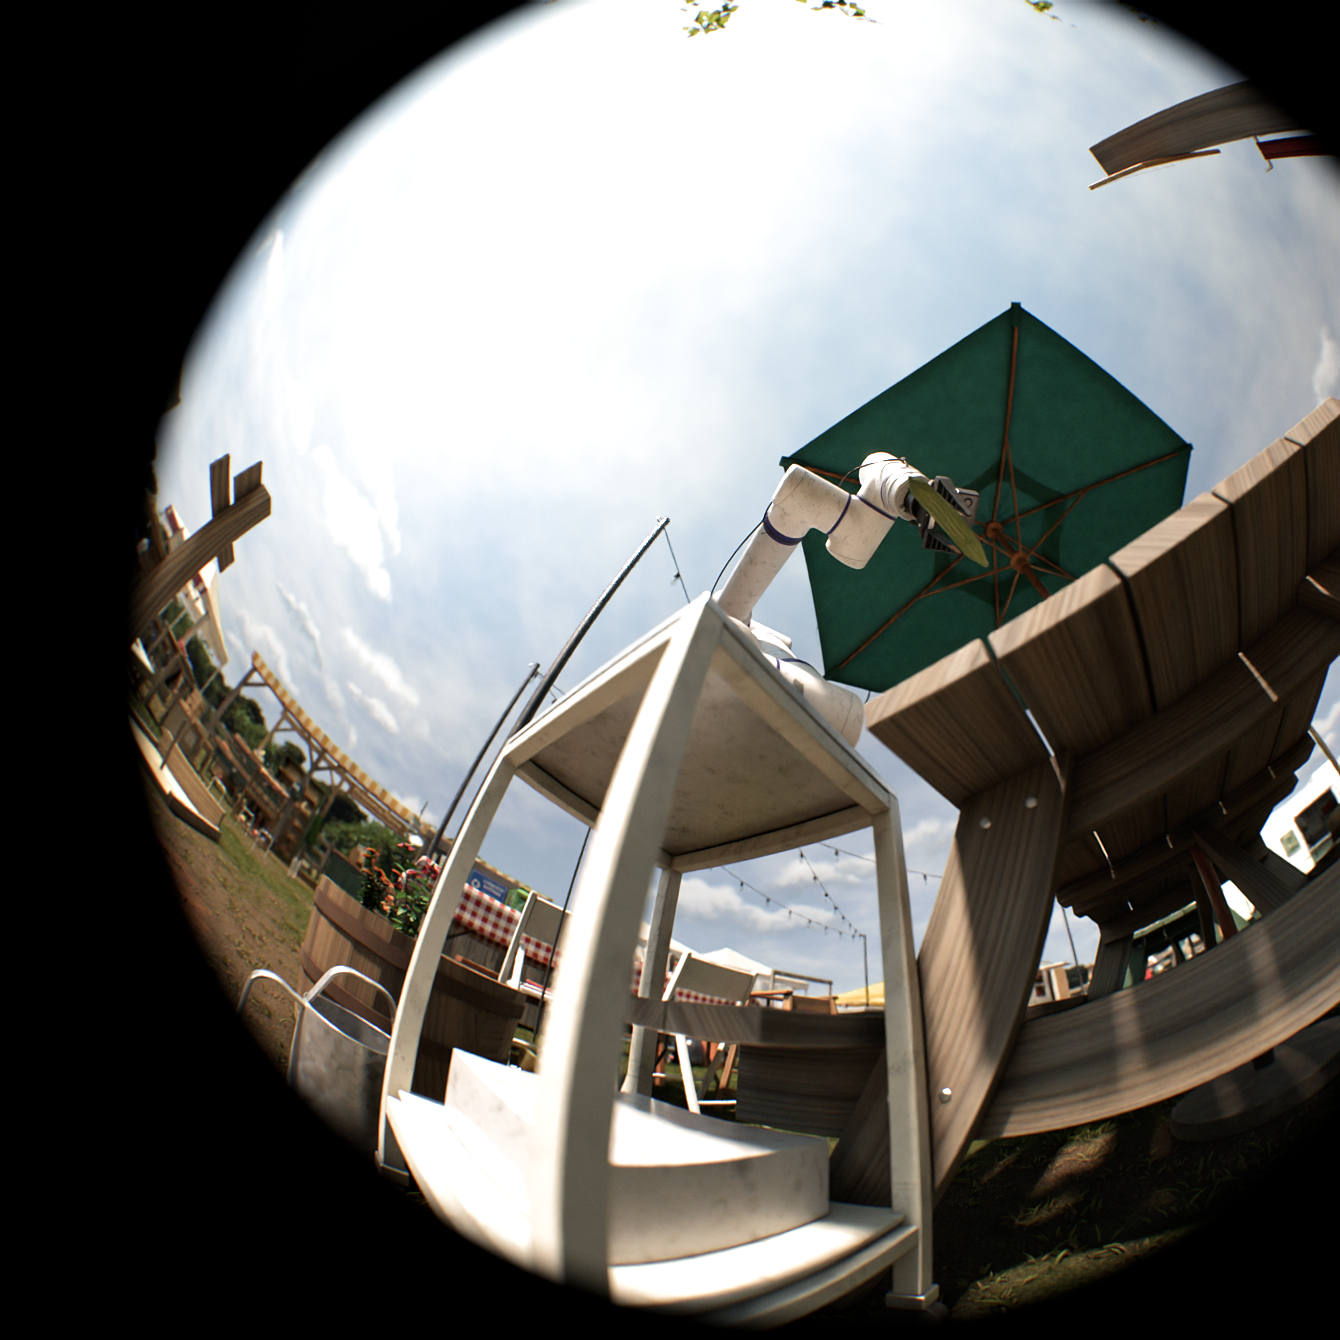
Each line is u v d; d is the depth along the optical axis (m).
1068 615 0.349
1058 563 2.148
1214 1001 0.174
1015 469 1.857
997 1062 0.248
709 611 0.374
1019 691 0.400
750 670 0.393
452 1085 0.130
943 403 1.538
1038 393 1.503
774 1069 0.385
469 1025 0.362
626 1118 0.185
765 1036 0.244
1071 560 2.101
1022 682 0.392
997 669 0.398
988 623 2.338
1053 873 0.369
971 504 0.777
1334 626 0.269
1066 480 1.837
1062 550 2.090
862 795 0.504
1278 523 0.272
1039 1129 0.179
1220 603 0.334
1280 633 0.336
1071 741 0.450
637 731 0.265
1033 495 1.955
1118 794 0.403
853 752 0.507
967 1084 0.244
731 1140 0.184
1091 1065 0.209
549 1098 0.077
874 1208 0.137
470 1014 0.379
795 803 0.563
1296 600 0.326
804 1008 1.556
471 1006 0.392
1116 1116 0.439
